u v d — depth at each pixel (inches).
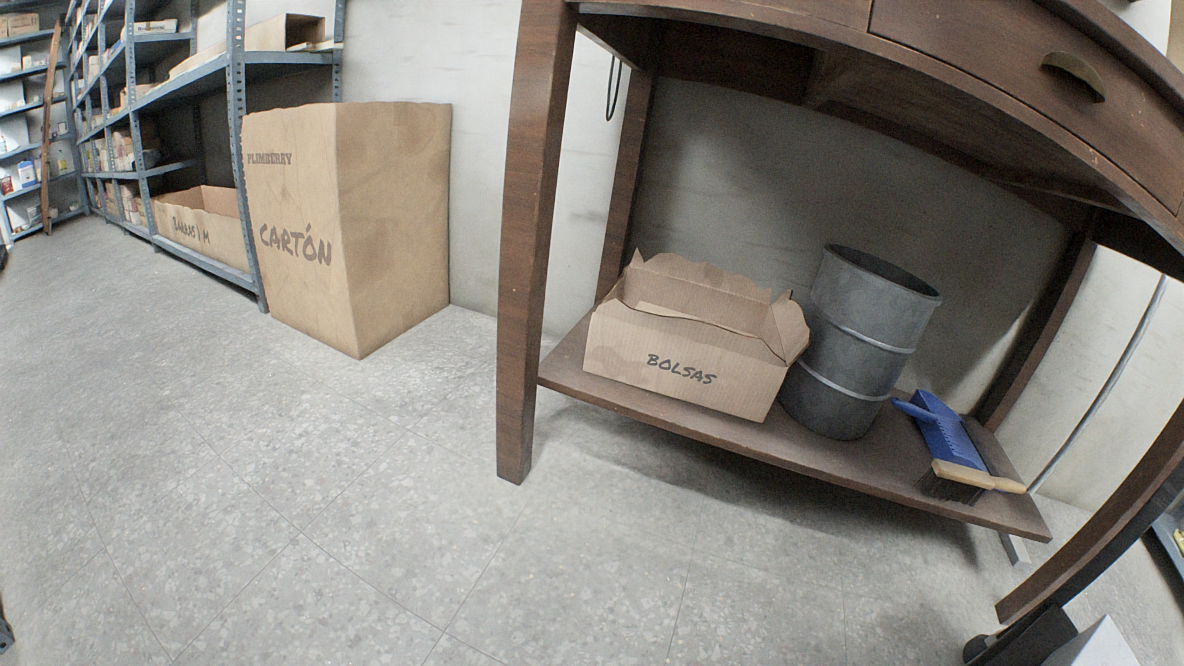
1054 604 11.05
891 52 9.49
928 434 26.05
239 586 16.49
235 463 23.56
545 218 18.52
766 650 18.65
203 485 21.09
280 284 37.34
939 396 31.87
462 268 46.44
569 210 38.40
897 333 20.45
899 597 21.15
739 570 23.49
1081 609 16.23
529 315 20.44
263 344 36.53
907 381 32.80
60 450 17.38
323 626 16.42
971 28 7.59
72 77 57.29
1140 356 18.37
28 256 48.62
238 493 21.62
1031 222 21.37
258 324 39.59
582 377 27.84
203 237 44.07
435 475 27.18
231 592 15.99
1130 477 10.72
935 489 20.22
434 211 40.70
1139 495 9.61
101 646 9.40
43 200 57.48
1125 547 7.90
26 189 54.08
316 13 35.82
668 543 25.02
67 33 44.08
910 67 9.45
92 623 10.00
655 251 37.25
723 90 28.20
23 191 53.07
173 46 46.66
